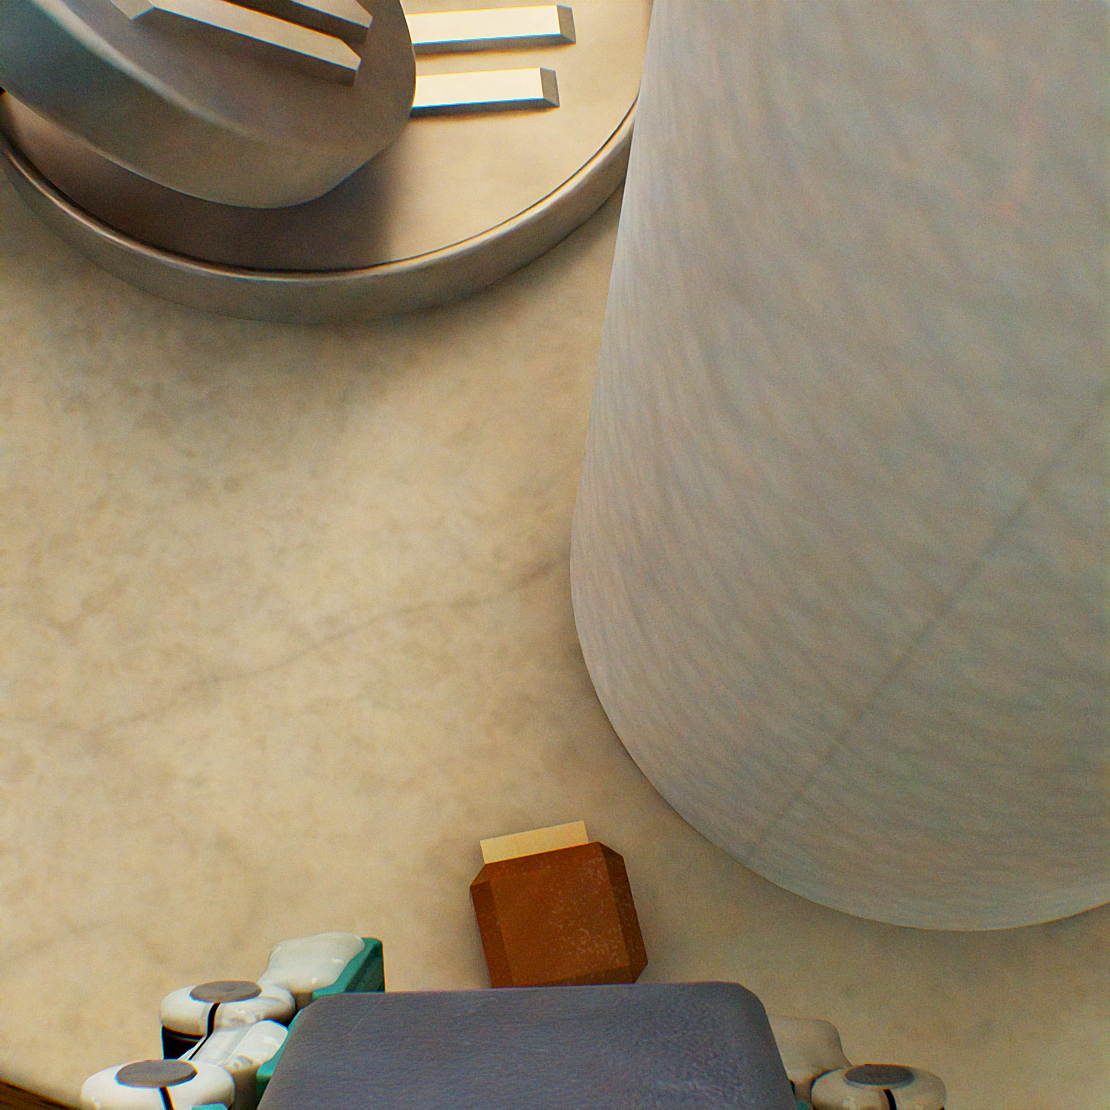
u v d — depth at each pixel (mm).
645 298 210
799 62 140
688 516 225
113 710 326
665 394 213
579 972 299
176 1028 220
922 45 123
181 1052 220
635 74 362
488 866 306
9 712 325
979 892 283
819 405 173
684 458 216
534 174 355
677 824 323
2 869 317
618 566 273
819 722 237
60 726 324
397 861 320
